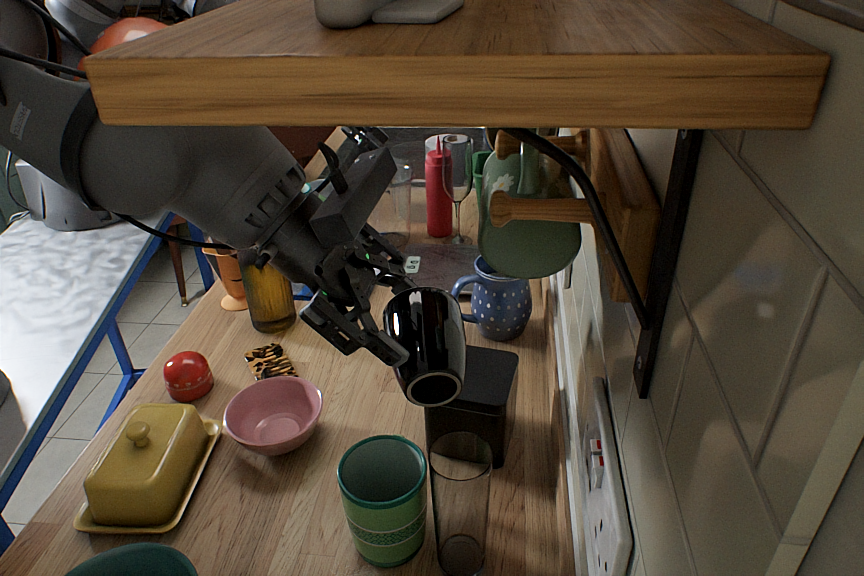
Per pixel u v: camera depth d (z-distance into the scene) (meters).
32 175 1.497
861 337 0.135
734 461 0.205
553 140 0.467
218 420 0.818
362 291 0.550
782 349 0.173
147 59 0.167
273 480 0.730
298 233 0.520
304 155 2.635
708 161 0.242
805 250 0.162
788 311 0.170
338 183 0.484
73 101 0.420
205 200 0.490
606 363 0.459
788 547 0.170
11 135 0.437
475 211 1.346
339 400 0.845
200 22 0.215
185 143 0.453
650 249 0.319
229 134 0.484
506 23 0.194
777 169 0.180
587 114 0.162
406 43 0.171
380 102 0.166
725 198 0.222
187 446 0.725
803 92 0.153
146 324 2.595
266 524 0.678
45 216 1.532
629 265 0.325
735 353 0.208
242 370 0.906
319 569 0.630
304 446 0.775
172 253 2.597
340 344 0.533
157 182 0.450
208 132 0.471
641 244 0.317
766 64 0.150
